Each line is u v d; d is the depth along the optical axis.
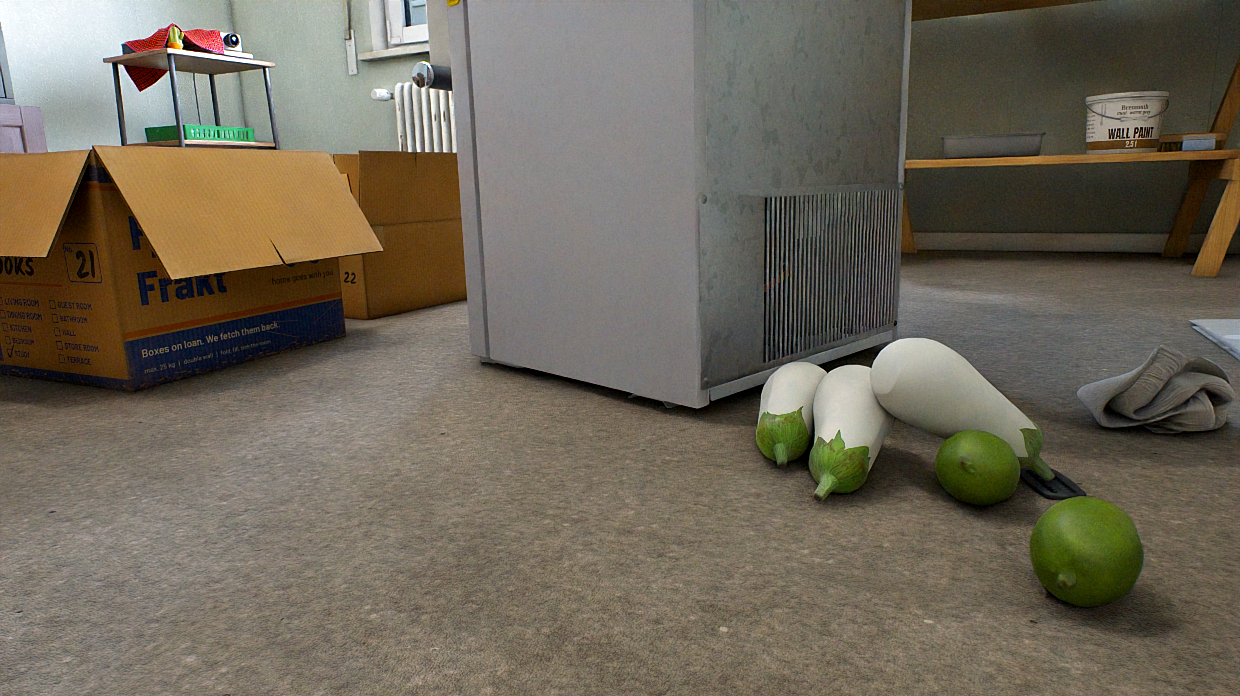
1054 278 1.932
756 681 0.426
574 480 0.719
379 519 0.647
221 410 0.982
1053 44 2.446
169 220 1.047
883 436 0.693
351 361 1.237
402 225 1.668
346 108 3.793
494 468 0.755
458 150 1.127
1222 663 0.430
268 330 1.282
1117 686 0.413
